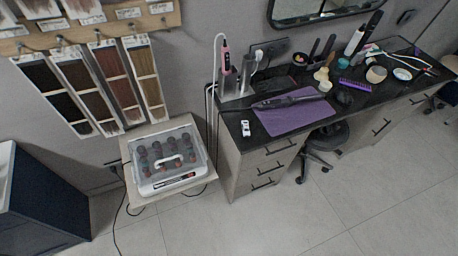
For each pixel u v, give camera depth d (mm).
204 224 1538
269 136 1002
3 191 853
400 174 1820
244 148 961
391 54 1394
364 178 1786
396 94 1192
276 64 1296
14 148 979
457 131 2103
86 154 1263
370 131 1562
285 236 1516
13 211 871
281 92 1163
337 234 1538
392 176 1807
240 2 913
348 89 1198
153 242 1461
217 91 1143
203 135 1581
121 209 1570
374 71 1250
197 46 996
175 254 1427
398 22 1424
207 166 1074
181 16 864
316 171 1803
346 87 1147
